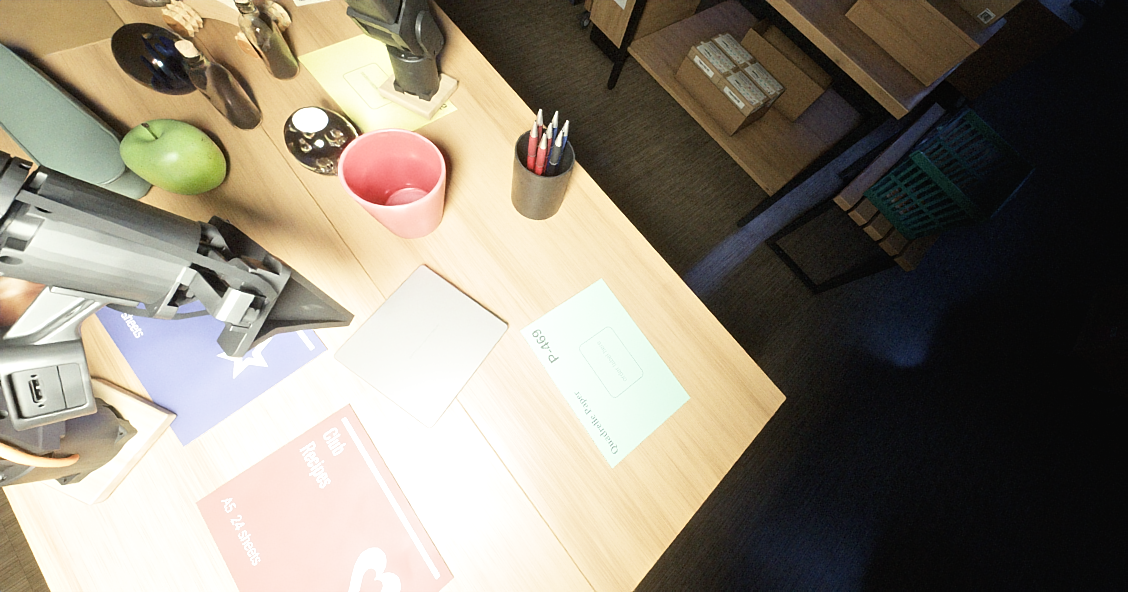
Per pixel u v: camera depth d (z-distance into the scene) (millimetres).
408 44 397
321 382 372
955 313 1817
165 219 195
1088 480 1626
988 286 1933
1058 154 2540
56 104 375
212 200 413
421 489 357
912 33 1046
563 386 416
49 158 357
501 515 363
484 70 562
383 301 412
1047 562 1447
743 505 1289
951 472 1502
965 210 1087
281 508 329
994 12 978
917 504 1423
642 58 1646
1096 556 1501
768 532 1275
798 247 1761
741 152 1562
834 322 1648
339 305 259
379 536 336
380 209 352
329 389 371
